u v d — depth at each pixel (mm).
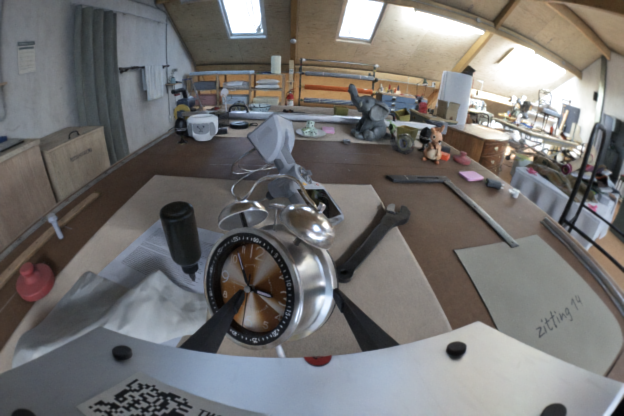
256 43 4561
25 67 1245
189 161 838
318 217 171
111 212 510
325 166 833
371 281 364
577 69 2670
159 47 3609
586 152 465
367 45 4332
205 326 102
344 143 1088
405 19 3474
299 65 5231
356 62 4918
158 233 460
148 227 474
